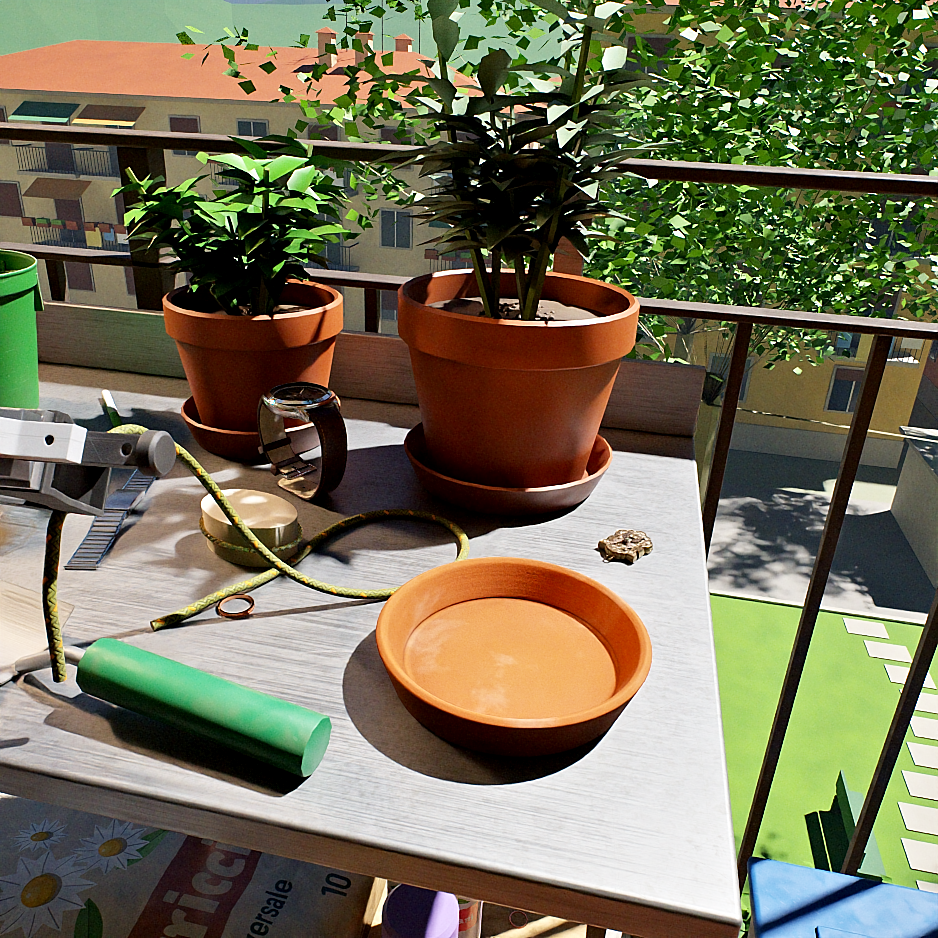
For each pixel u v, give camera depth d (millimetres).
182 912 717
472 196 492
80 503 292
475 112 479
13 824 808
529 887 290
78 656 352
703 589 464
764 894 763
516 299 605
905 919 745
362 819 308
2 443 223
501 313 551
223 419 591
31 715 350
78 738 339
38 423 224
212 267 557
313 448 622
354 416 686
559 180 466
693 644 416
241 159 503
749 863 797
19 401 641
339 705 364
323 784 322
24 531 491
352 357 709
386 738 347
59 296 806
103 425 646
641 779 332
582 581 421
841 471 712
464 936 763
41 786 326
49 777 323
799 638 785
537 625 412
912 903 760
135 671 337
